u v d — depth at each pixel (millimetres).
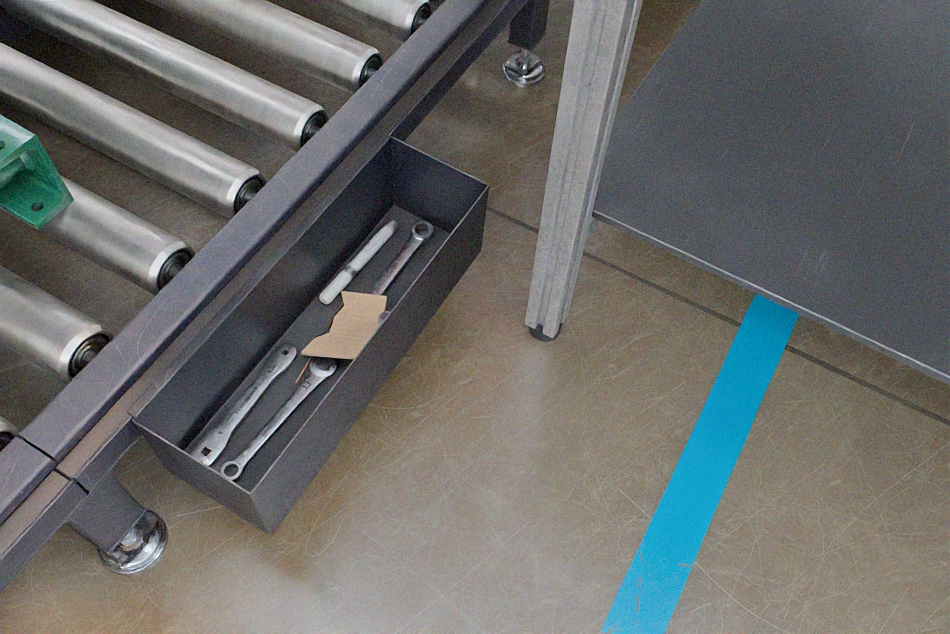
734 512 937
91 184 1165
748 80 998
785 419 1005
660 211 877
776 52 1029
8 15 1038
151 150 852
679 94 979
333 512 917
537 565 894
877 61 1027
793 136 948
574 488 944
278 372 903
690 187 898
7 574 685
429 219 1036
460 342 1046
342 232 952
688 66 1008
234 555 887
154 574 873
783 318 1087
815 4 1086
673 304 1093
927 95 996
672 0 1454
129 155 864
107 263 793
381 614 860
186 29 1356
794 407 1015
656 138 937
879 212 889
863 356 1060
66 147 1201
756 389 1026
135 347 727
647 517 929
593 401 1007
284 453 738
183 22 1365
